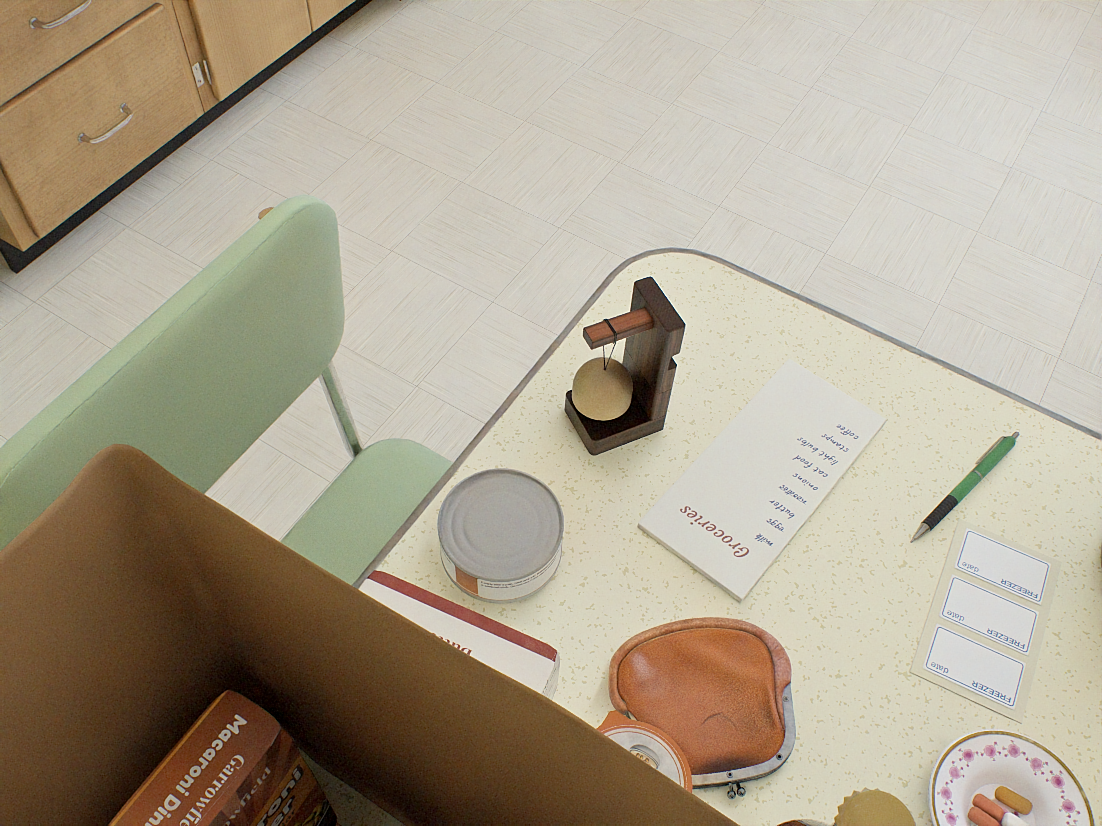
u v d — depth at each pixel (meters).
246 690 0.560
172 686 0.480
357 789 0.614
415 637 0.338
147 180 1.997
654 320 0.685
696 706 0.636
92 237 1.903
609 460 0.757
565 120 2.138
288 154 2.052
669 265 0.874
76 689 0.411
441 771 0.462
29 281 1.835
